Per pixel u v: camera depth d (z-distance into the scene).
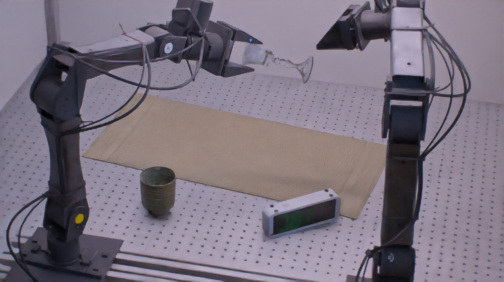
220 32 2.338
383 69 2.984
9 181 2.603
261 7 2.967
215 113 2.882
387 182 2.089
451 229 2.484
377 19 2.253
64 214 2.189
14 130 2.794
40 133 2.785
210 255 2.391
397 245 2.110
